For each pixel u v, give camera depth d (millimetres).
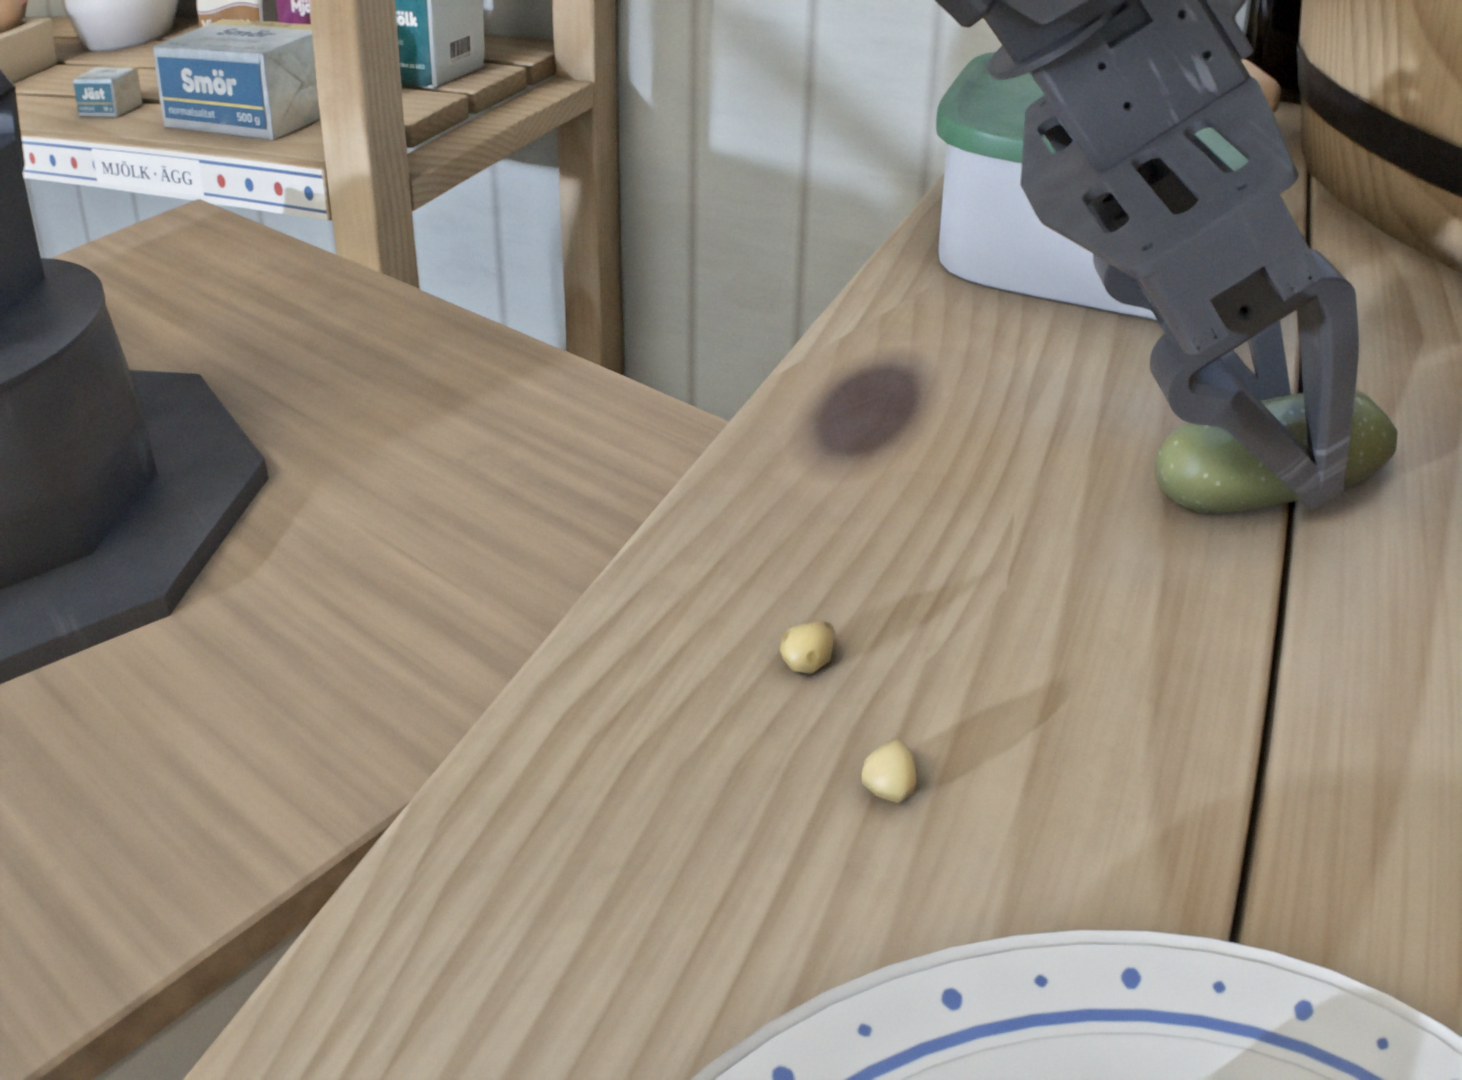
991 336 436
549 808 262
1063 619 315
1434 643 310
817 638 292
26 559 410
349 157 746
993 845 257
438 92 885
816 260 1029
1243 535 346
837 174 980
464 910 240
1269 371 374
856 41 914
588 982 228
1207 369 312
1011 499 357
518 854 252
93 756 361
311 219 1209
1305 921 239
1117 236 277
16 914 311
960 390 405
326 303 606
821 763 274
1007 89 481
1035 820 262
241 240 670
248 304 605
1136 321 452
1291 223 251
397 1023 218
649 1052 216
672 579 324
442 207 1142
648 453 502
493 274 1161
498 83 910
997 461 372
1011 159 431
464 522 463
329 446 502
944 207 469
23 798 345
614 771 271
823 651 293
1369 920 239
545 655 300
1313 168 600
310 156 777
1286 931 237
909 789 262
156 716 377
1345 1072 194
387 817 350
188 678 391
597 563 445
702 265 1072
